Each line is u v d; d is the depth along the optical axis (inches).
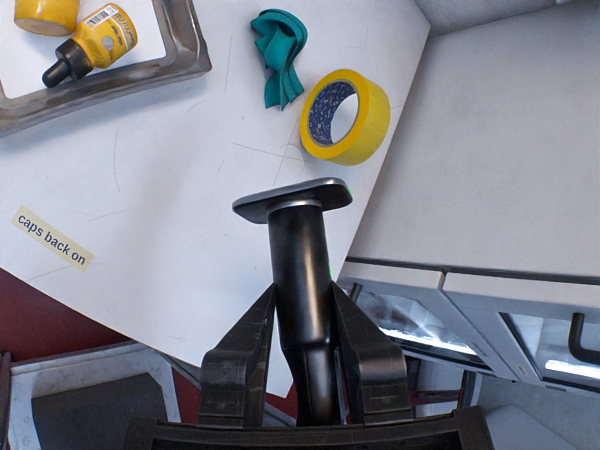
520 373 26.34
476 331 20.42
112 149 12.06
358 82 15.07
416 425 4.98
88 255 11.58
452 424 4.90
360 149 15.48
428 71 25.76
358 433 4.99
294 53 16.05
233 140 15.36
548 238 13.70
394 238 19.87
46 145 10.47
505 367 26.33
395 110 23.07
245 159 15.78
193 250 14.28
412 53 24.74
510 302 14.17
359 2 20.84
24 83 9.64
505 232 15.40
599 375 24.11
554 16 19.36
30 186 10.17
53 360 29.60
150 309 13.11
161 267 13.41
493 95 20.02
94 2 10.88
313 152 16.75
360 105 14.86
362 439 4.91
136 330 12.72
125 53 11.11
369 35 21.40
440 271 17.11
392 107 22.85
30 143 10.08
